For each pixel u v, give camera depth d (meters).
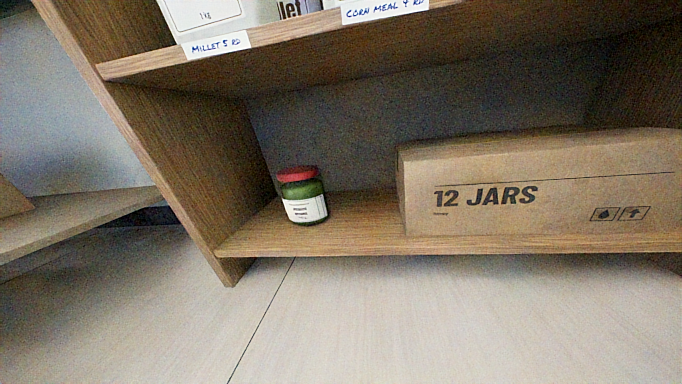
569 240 0.300
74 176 0.784
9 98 0.652
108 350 0.345
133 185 0.769
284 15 0.342
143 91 0.304
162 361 0.316
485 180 0.290
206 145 0.409
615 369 0.239
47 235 0.343
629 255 0.393
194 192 0.373
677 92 0.323
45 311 0.453
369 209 0.487
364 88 0.492
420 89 0.478
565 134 0.322
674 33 0.320
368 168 0.592
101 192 0.652
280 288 0.428
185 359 0.314
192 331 0.358
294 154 0.599
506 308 0.325
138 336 0.363
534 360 0.257
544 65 0.428
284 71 0.329
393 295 0.376
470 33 0.268
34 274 0.608
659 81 0.341
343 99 0.509
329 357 0.291
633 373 0.234
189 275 0.509
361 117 0.525
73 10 0.238
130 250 0.674
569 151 0.256
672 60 0.325
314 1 0.337
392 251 0.341
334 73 0.390
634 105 0.376
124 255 0.647
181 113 0.362
